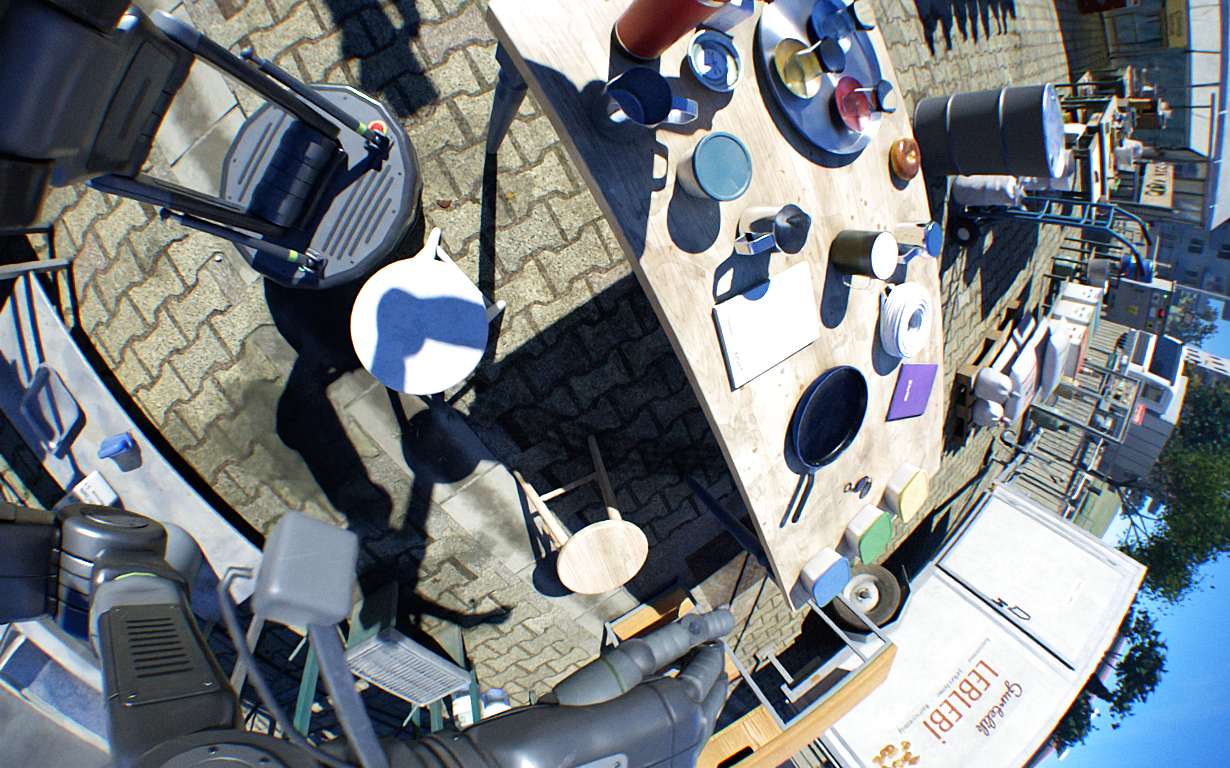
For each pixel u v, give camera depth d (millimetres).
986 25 1479
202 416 1016
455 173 1068
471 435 1362
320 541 87
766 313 625
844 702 1177
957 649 1811
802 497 798
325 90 686
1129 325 2948
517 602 1699
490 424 1371
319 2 735
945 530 3492
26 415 570
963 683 1617
